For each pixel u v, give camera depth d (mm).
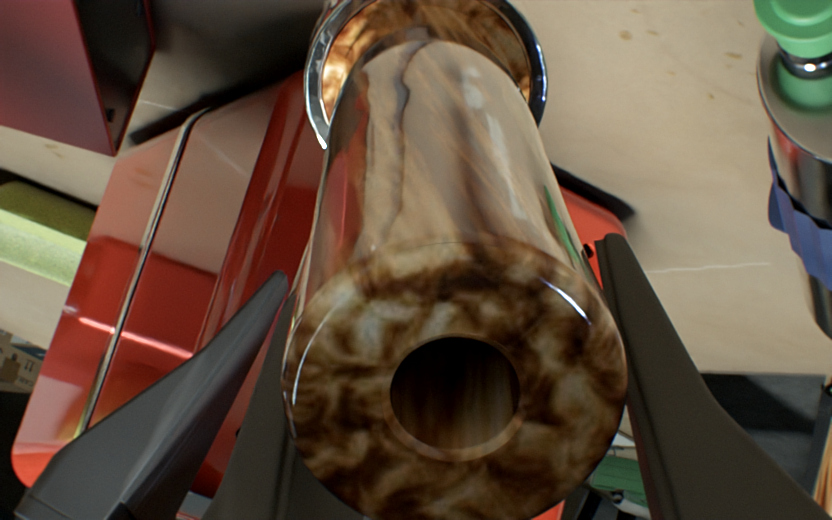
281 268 495
